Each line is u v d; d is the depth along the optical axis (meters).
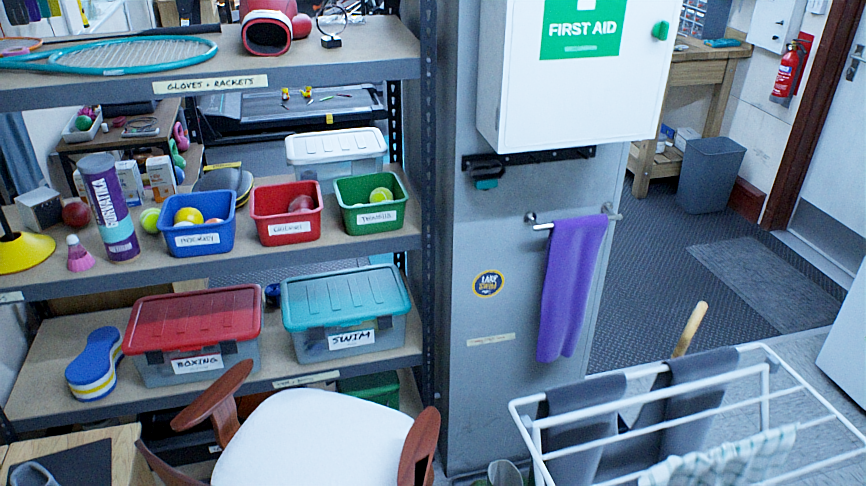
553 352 1.680
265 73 1.238
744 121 3.418
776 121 3.183
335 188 1.555
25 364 1.712
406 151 1.935
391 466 1.347
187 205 1.536
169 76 1.193
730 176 3.398
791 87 3.049
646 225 3.394
